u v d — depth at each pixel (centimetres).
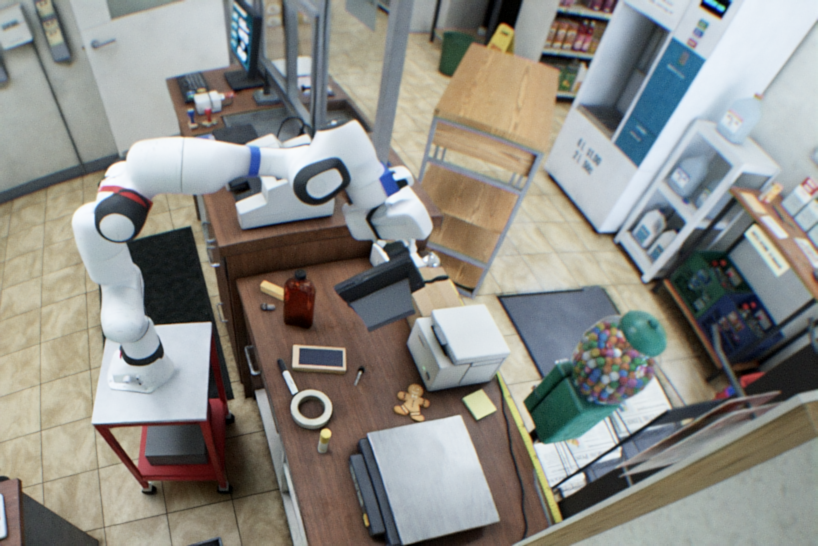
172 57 210.7
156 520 204.4
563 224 232.0
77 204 282.0
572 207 236.3
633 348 79.5
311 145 69.1
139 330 108.8
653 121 148.4
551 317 211.3
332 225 124.5
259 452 207.9
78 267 259.8
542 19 213.5
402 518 105.4
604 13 195.7
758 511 13.6
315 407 123.2
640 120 155.5
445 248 201.9
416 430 111.3
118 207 73.7
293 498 156.3
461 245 201.8
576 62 246.0
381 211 78.9
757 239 128.4
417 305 118.4
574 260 222.4
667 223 201.8
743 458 16.9
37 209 287.4
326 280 136.2
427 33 334.9
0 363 244.3
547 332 208.9
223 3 187.6
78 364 235.7
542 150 128.7
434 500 105.6
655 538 20.6
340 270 136.9
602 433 138.9
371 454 112.2
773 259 124.0
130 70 211.2
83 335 241.5
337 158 68.1
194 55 213.1
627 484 80.7
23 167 273.8
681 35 108.7
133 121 244.9
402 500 106.6
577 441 139.4
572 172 221.6
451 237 204.0
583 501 97.2
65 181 294.5
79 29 178.1
